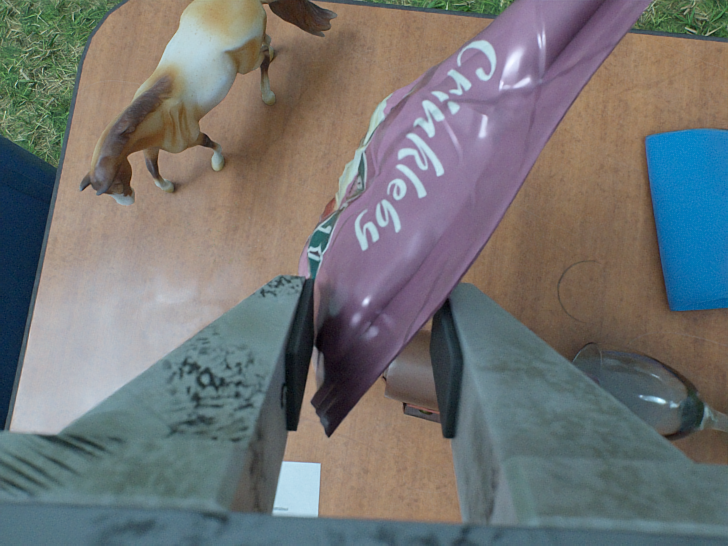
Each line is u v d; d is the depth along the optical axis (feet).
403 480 1.531
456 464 0.339
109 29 1.723
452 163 0.422
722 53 1.628
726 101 1.611
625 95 1.626
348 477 1.539
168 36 1.712
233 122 1.671
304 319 0.370
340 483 1.538
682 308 1.527
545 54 0.399
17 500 0.190
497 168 0.388
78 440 0.215
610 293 1.564
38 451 0.209
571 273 1.575
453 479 1.526
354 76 1.670
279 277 0.422
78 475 0.198
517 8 0.413
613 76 1.634
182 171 1.661
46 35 4.375
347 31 1.688
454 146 0.421
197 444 0.215
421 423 1.546
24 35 4.383
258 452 0.261
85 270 1.639
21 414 1.599
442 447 1.537
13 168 2.315
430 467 1.532
